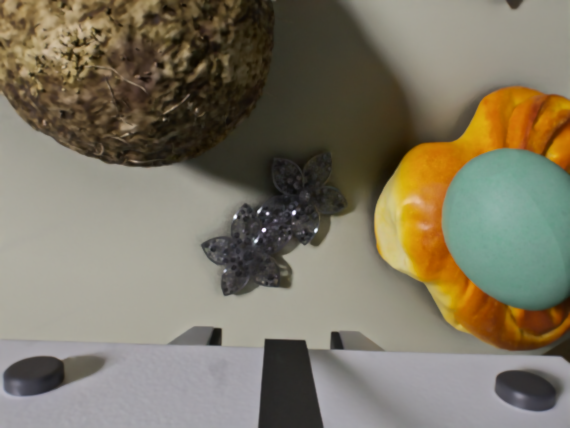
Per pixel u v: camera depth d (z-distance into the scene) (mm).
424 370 60
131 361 60
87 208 230
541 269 196
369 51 259
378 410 51
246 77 161
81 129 152
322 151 263
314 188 259
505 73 290
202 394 53
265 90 245
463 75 281
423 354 64
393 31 261
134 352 62
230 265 253
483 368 61
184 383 55
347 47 254
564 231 191
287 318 278
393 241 274
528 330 285
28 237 224
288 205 258
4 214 219
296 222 260
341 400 53
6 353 60
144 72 139
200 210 248
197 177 244
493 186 198
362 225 281
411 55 267
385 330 303
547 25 292
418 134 280
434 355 64
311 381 51
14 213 220
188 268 253
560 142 267
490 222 197
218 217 252
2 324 229
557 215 191
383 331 303
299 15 242
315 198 261
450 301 275
